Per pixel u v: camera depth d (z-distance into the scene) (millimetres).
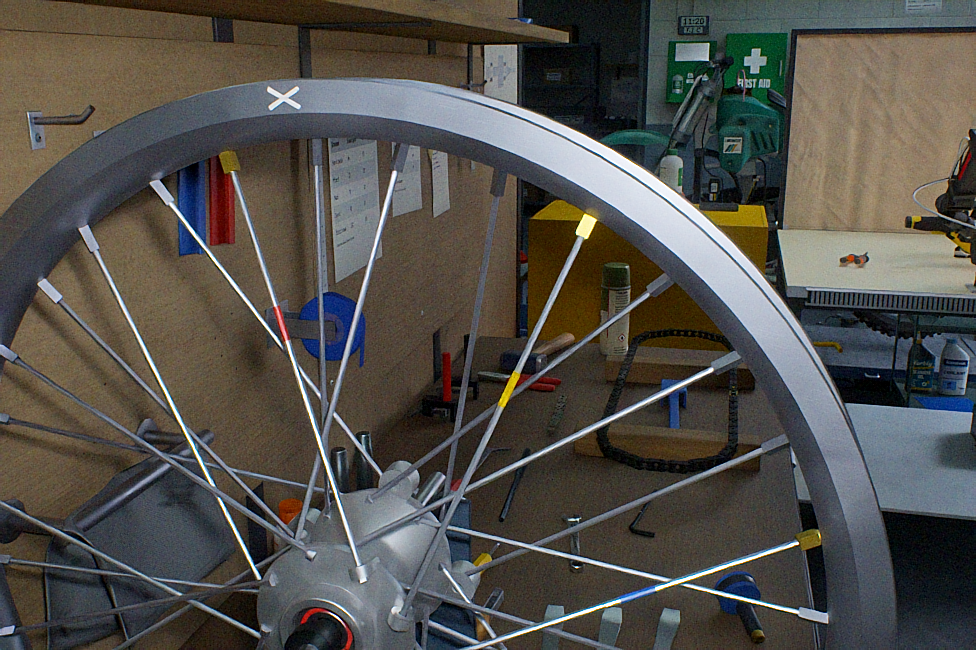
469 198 2087
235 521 1220
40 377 548
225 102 463
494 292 2538
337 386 491
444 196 1895
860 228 3578
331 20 1151
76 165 492
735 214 2896
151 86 923
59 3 848
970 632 2587
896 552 3019
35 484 797
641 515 1369
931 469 3079
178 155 488
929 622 2635
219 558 933
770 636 1081
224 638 1081
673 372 1943
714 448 1536
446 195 1908
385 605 494
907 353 4443
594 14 9932
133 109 898
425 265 1807
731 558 1255
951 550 3030
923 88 3420
